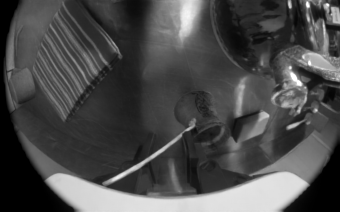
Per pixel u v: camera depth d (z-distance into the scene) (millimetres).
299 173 114
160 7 157
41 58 124
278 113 267
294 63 77
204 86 199
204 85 198
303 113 337
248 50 120
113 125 196
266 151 256
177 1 158
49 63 133
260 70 129
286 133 333
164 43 172
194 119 147
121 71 173
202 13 167
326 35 244
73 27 129
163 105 198
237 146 269
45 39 117
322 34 65
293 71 75
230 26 123
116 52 142
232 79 204
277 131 302
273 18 81
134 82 180
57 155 112
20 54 103
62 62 139
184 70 187
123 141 209
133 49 167
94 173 132
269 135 294
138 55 171
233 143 260
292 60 78
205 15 169
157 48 172
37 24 109
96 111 184
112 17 149
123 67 172
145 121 202
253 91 221
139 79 180
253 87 218
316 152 150
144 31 163
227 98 213
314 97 338
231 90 210
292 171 141
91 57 147
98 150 197
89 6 136
